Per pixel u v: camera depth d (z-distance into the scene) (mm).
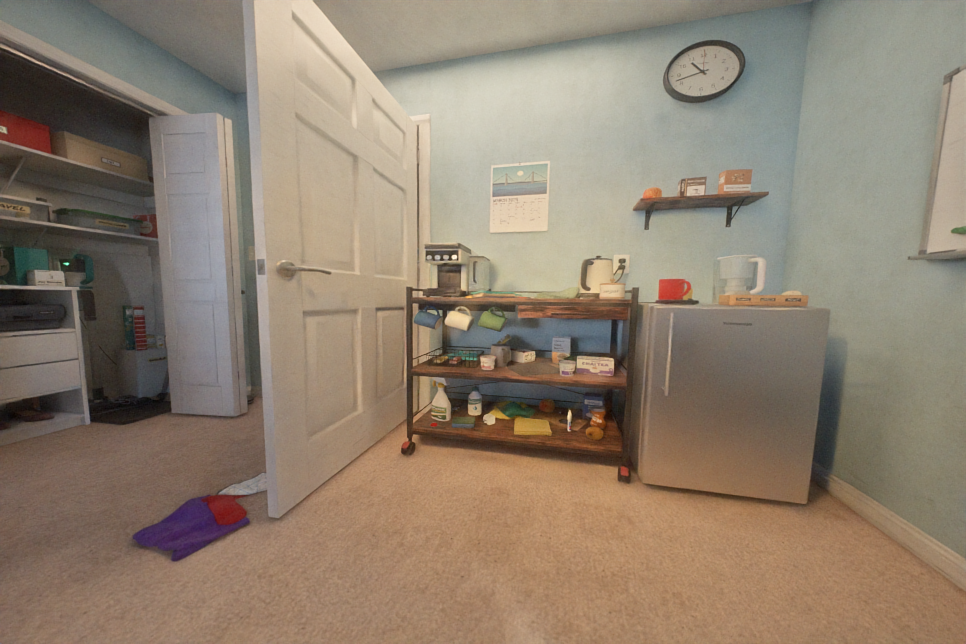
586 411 1424
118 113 1965
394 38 1468
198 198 1566
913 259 797
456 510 968
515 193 1577
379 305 1375
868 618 652
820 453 1137
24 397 1377
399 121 1477
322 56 1010
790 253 1327
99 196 1885
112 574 735
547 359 1531
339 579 728
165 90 1560
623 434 1135
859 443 992
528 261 1597
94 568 750
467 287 1411
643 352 1104
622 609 665
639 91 1423
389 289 1449
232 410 1653
